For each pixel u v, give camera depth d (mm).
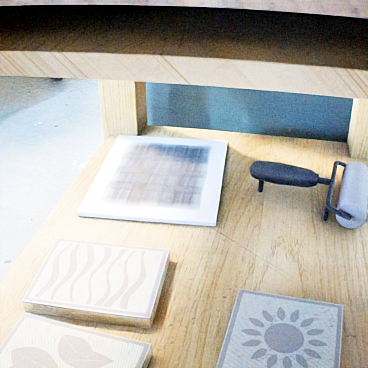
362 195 694
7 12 275
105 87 903
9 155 1329
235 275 620
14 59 208
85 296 564
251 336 512
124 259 620
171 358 510
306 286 600
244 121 1047
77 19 251
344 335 530
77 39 218
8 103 1645
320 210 737
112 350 497
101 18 251
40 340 506
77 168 1265
